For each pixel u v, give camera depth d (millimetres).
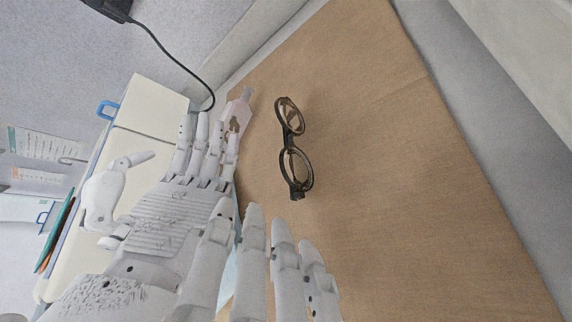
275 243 116
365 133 209
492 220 130
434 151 163
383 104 206
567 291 107
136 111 421
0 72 476
